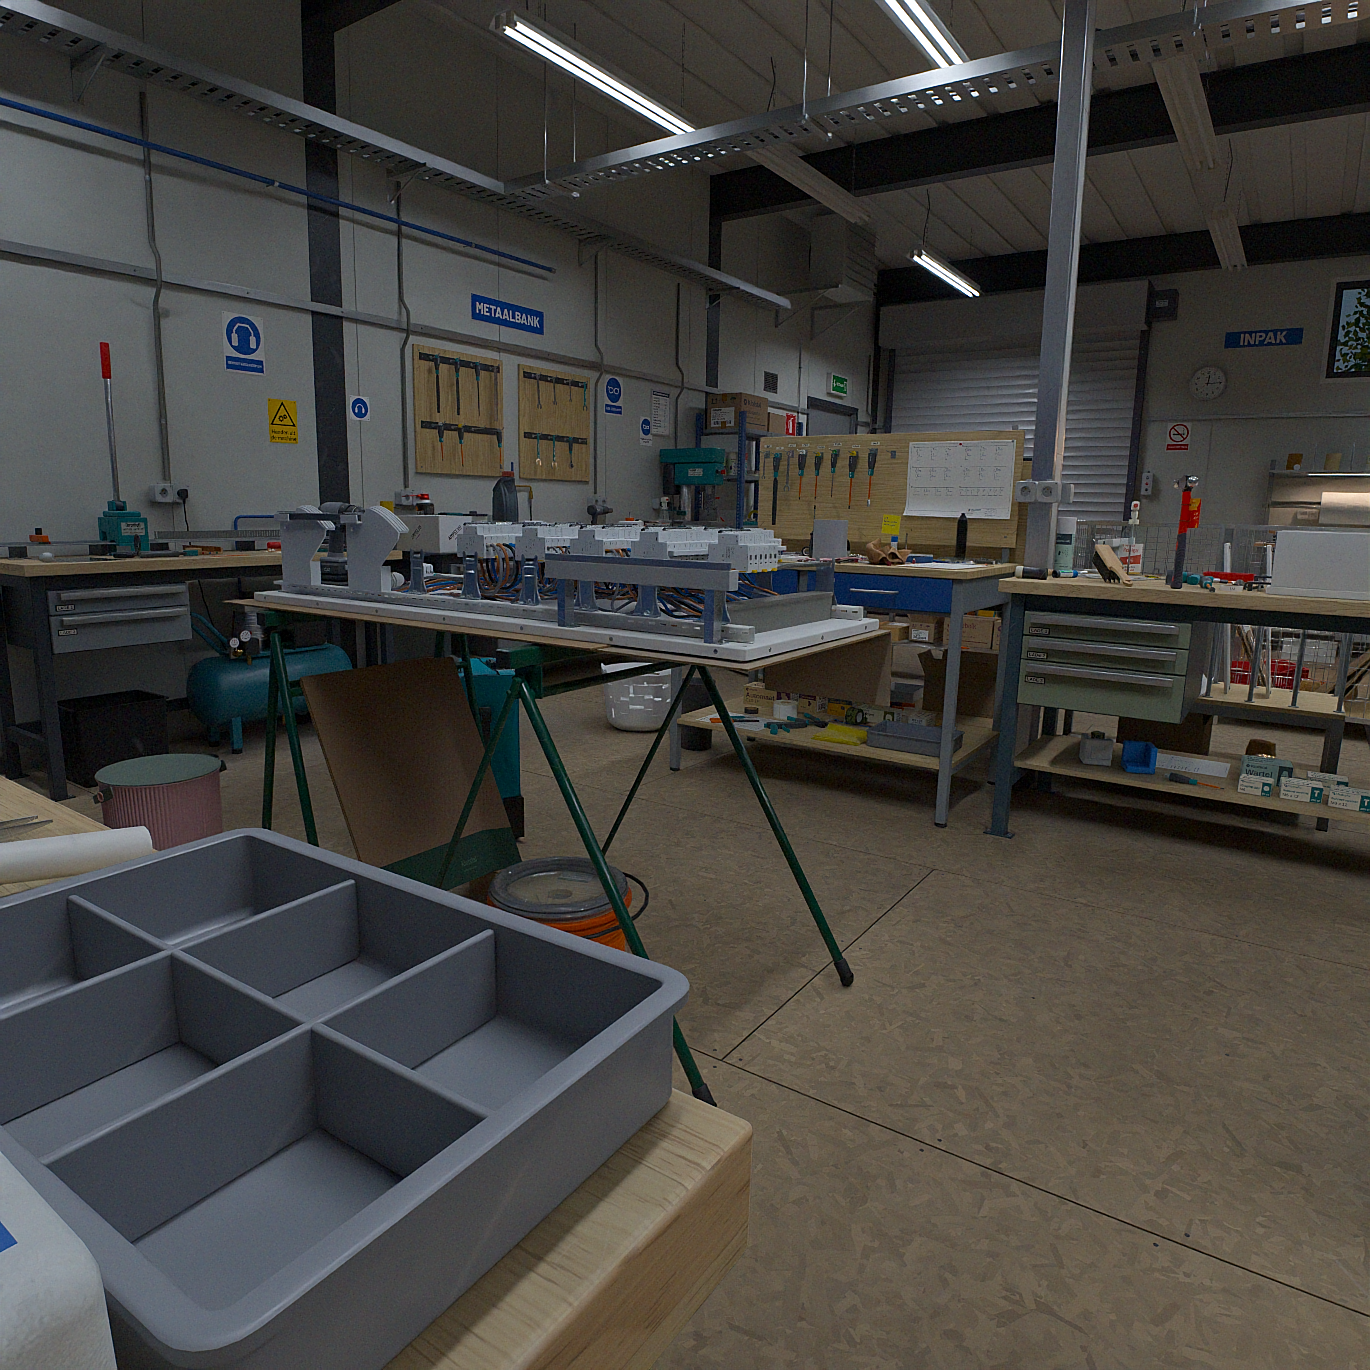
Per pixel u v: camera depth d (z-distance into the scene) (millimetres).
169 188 3745
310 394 4410
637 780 2356
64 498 3579
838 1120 1597
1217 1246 1310
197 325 3921
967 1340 1158
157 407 3829
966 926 2369
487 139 5091
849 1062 1770
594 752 4015
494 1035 261
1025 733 3530
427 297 4901
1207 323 8029
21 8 3001
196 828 2445
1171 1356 1131
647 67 5181
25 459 3448
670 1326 208
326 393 4476
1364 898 2560
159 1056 246
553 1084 189
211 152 3865
